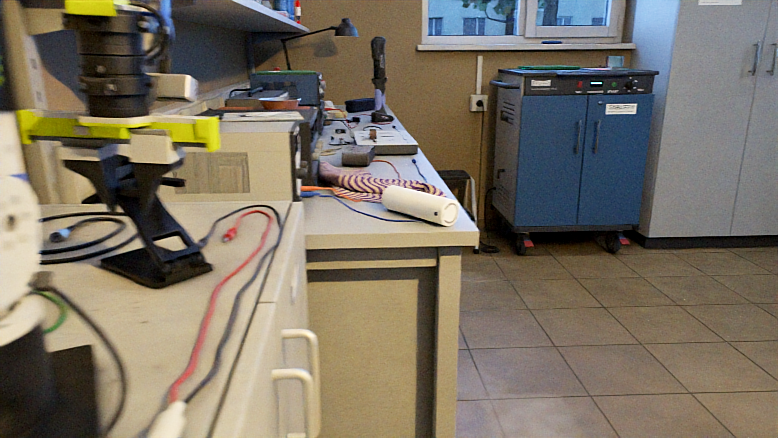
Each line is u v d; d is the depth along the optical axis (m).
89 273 0.652
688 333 2.360
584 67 3.429
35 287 0.379
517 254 3.247
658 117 3.134
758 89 3.079
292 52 3.291
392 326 1.152
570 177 3.039
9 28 0.921
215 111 1.419
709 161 3.166
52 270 0.661
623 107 2.959
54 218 0.855
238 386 0.438
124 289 0.609
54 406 0.385
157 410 0.407
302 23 3.254
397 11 3.272
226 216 0.862
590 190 3.066
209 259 0.694
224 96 2.231
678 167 3.163
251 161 1.054
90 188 1.083
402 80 3.375
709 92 3.064
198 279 0.634
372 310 1.140
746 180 3.210
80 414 0.376
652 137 3.197
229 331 0.511
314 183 1.264
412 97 3.405
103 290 0.607
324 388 1.179
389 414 1.205
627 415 1.837
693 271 3.007
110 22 0.539
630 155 3.030
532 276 2.935
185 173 1.050
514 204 3.079
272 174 1.064
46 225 0.826
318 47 3.294
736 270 3.022
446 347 1.124
